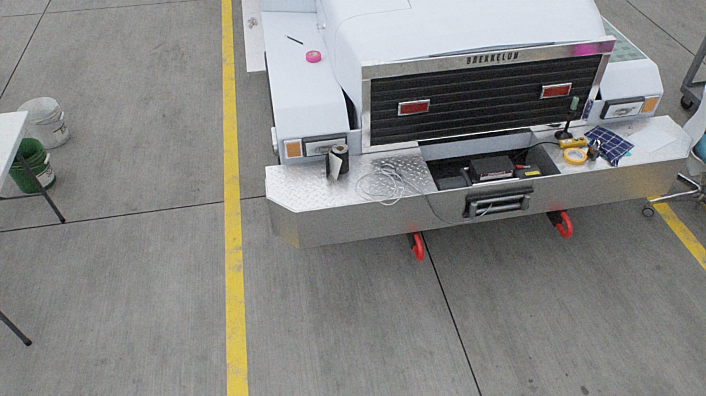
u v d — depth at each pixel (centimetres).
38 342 277.8
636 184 272.9
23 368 267.5
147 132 404.6
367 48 239.3
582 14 255.1
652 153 267.9
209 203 350.8
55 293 299.8
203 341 277.9
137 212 344.6
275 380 262.4
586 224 335.6
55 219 340.4
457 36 241.7
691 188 340.6
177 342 277.5
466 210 267.5
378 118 256.6
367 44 240.0
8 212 345.0
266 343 276.9
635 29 517.7
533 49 244.4
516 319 286.6
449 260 315.5
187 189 359.7
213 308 292.3
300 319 287.1
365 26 245.0
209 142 395.7
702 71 463.0
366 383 261.1
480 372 265.0
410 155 267.5
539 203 268.5
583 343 276.2
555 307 291.9
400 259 316.2
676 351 272.7
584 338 278.3
